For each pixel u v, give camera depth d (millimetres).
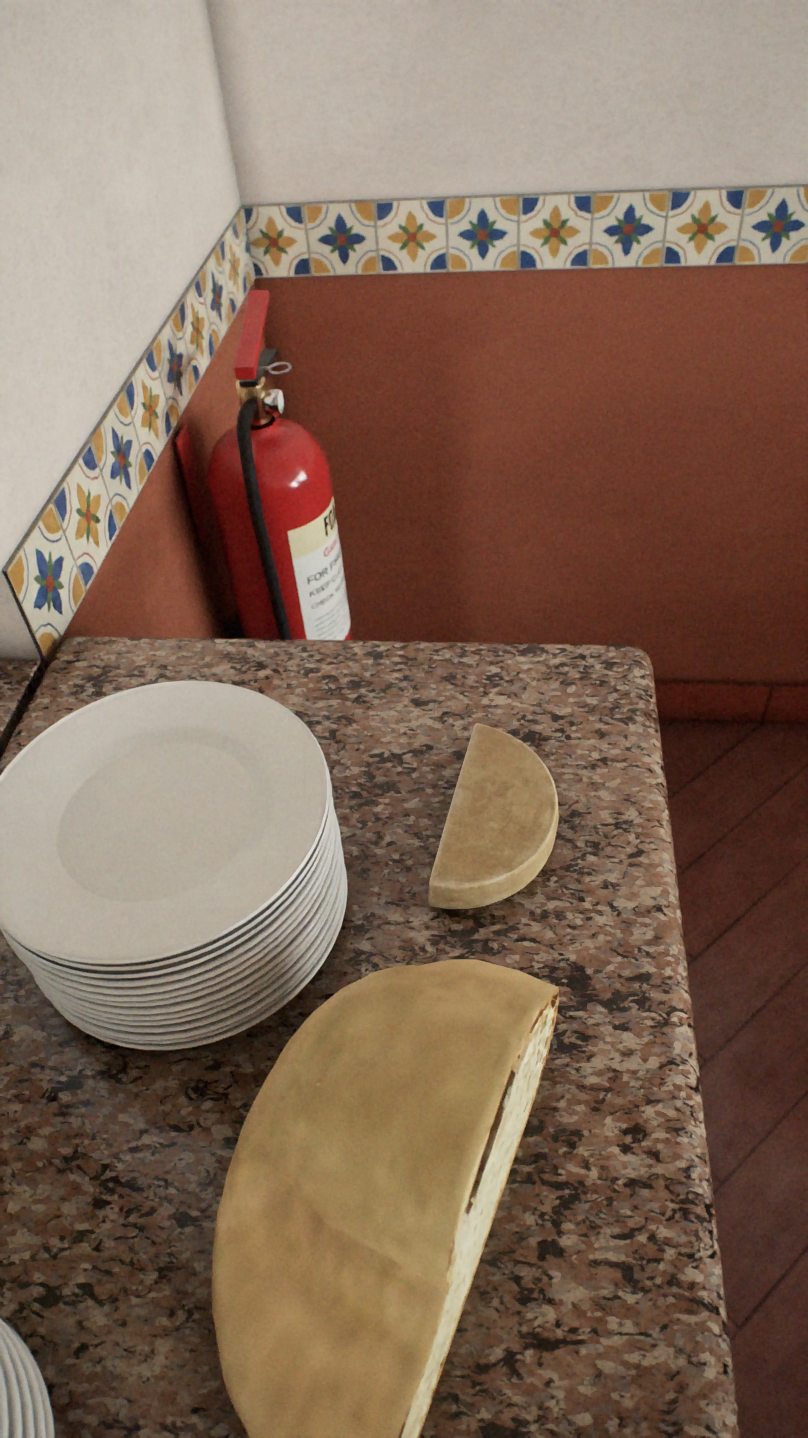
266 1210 414
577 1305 441
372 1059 395
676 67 1154
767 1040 1454
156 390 1029
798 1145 1343
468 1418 414
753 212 1258
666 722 1935
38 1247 475
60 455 826
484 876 582
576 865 615
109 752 574
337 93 1213
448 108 1212
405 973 453
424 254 1343
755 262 1303
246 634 1249
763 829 1732
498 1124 401
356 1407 357
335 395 1518
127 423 955
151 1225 479
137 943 470
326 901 538
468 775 635
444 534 1688
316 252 1356
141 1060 542
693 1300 439
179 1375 433
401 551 1724
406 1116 372
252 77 1210
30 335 768
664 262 1316
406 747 698
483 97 1199
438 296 1387
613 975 559
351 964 576
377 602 1815
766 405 1453
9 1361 357
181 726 583
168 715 587
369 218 1316
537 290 1366
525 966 567
